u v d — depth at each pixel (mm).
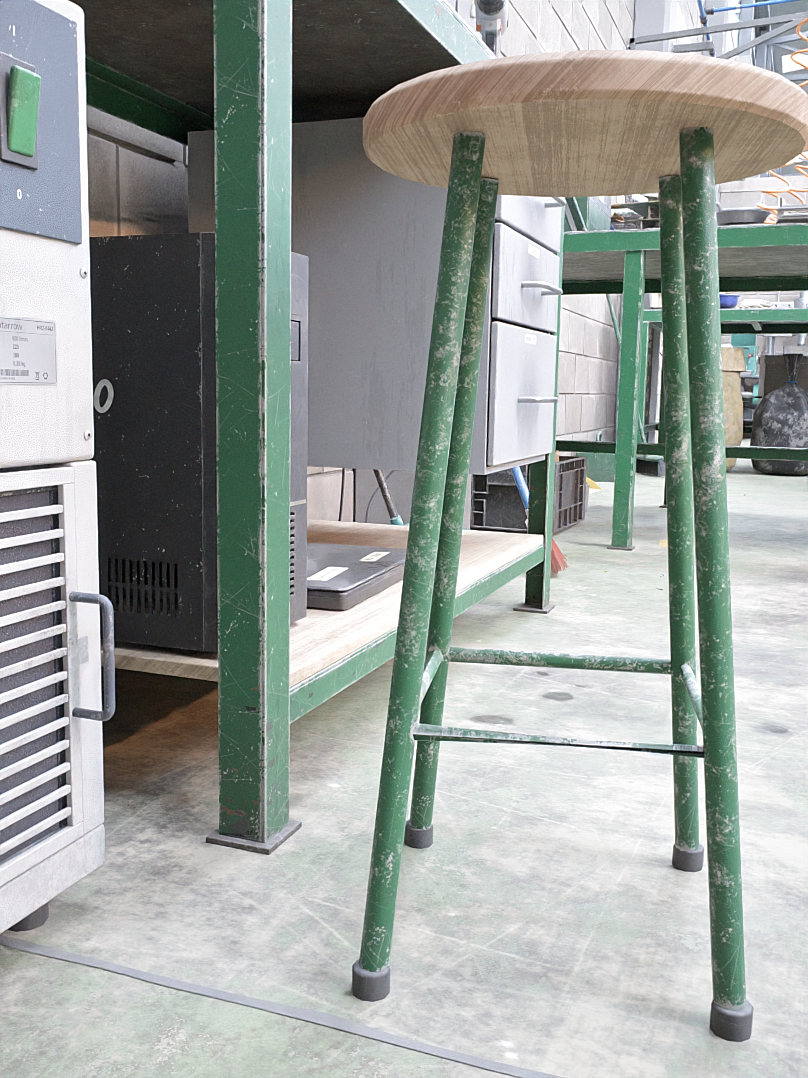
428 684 839
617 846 985
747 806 1086
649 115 642
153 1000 725
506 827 1023
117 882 896
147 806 1058
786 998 741
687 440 857
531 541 1912
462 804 1078
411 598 712
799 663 1672
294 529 1168
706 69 607
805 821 1050
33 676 760
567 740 710
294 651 1083
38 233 715
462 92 632
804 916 858
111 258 1026
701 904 875
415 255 1593
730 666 685
